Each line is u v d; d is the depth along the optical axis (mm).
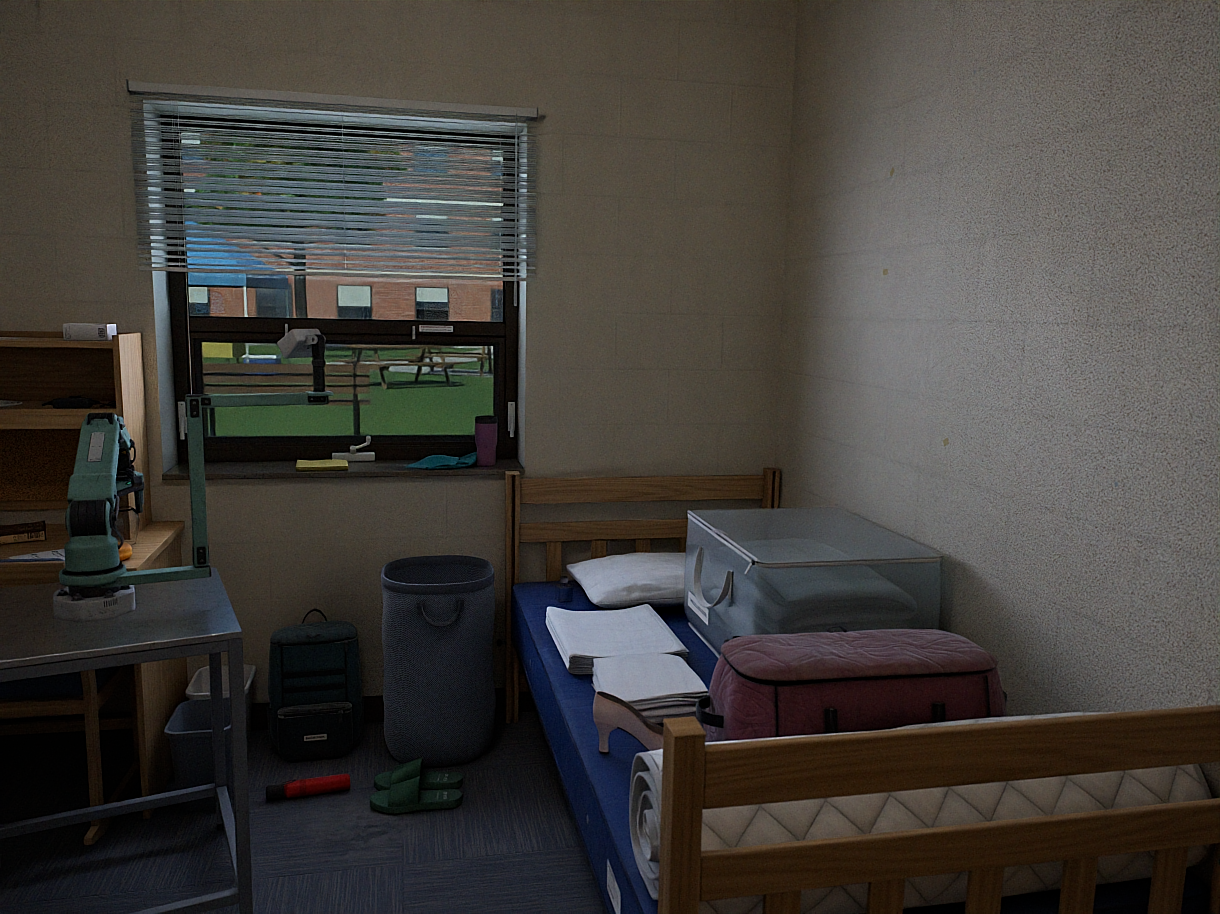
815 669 1815
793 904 1388
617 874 1710
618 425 3470
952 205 2438
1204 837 1526
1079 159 1983
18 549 2786
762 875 1365
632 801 1644
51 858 2571
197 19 2978
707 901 1424
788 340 3476
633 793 1638
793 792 1354
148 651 2046
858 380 2949
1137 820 1492
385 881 2497
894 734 1376
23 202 2956
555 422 3418
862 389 2925
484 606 3081
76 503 2185
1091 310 1954
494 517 3426
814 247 3249
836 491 3108
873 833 1412
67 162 2964
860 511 2948
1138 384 1832
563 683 2459
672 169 3364
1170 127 1750
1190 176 1707
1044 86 2088
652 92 3308
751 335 3522
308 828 2742
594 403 3438
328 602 3348
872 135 2844
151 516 3170
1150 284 1800
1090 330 1957
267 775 3044
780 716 1791
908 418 2662
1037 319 2119
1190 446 1714
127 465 2778
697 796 1319
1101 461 1931
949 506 2468
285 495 3260
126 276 3050
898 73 2693
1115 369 1890
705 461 3562
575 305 3367
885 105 2766
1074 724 1438
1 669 1926
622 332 3418
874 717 1824
